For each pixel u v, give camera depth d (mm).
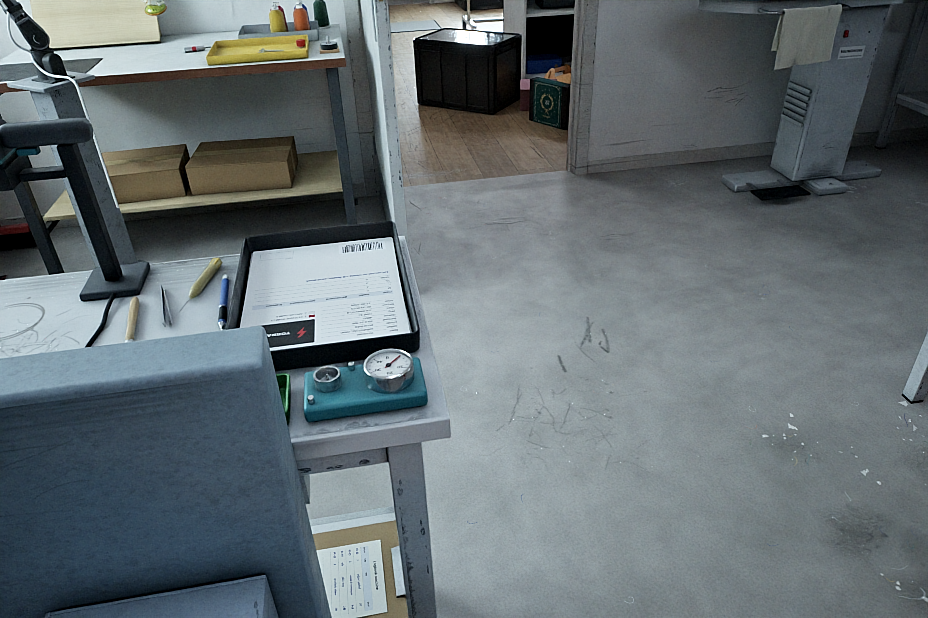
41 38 1999
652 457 1815
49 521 586
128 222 3176
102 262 943
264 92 3012
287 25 2746
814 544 1569
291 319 870
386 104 2148
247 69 2323
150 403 541
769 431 1883
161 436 560
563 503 1694
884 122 3592
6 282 991
